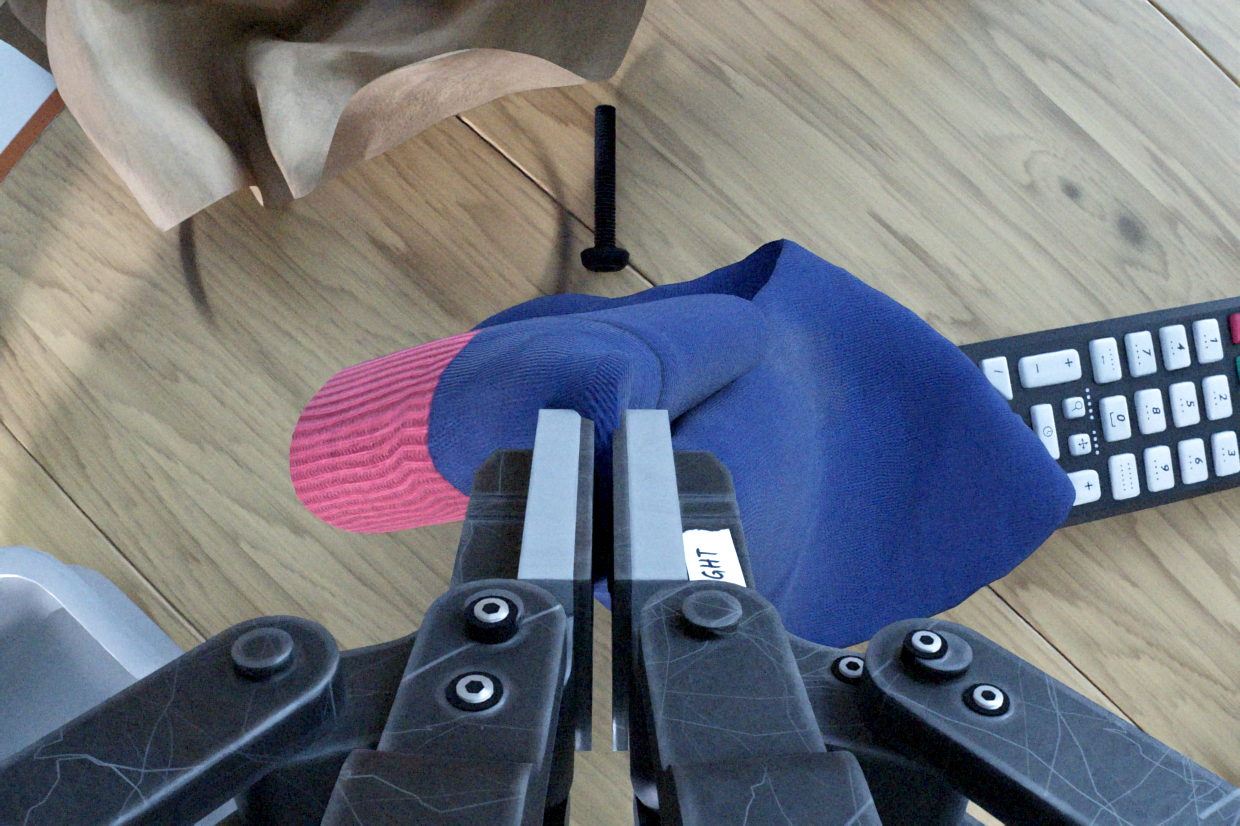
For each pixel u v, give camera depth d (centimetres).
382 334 26.8
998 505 22.6
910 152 25.9
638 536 9.5
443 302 26.7
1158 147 25.4
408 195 26.8
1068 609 25.6
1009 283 25.7
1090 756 6.7
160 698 7.2
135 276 27.3
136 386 27.3
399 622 26.8
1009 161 25.7
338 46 23.0
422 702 7.3
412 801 5.8
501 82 23.0
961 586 23.1
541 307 25.1
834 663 8.4
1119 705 25.5
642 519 9.8
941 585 23.2
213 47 25.6
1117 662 25.4
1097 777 6.5
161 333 27.3
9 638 27.0
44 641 27.2
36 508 27.5
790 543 19.0
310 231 26.9
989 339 25.7
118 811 6.1
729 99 26.2
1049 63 25.6
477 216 26.6
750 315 17.6
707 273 26.2
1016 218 25.7
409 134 23.2
